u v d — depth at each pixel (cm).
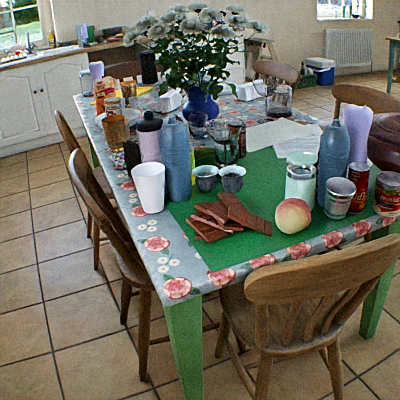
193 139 144.5
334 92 173.6
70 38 387.8
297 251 82.4
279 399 126.3
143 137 99.3
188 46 159.3
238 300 117.3
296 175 89.6
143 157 103.6
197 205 90.5
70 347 153.8
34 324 165.6
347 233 86.6
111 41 364.9
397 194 86.6
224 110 174.0
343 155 87.5
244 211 89.9
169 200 105.5
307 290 77.5
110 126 133.6
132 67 257.2
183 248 86.3
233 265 79.8
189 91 146.2
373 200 93.6
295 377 134.1
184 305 95.2
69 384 136.3
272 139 137.9
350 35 528.6
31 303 178.2
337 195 84.5
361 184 88.4
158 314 169.7
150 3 406.9
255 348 100.8
